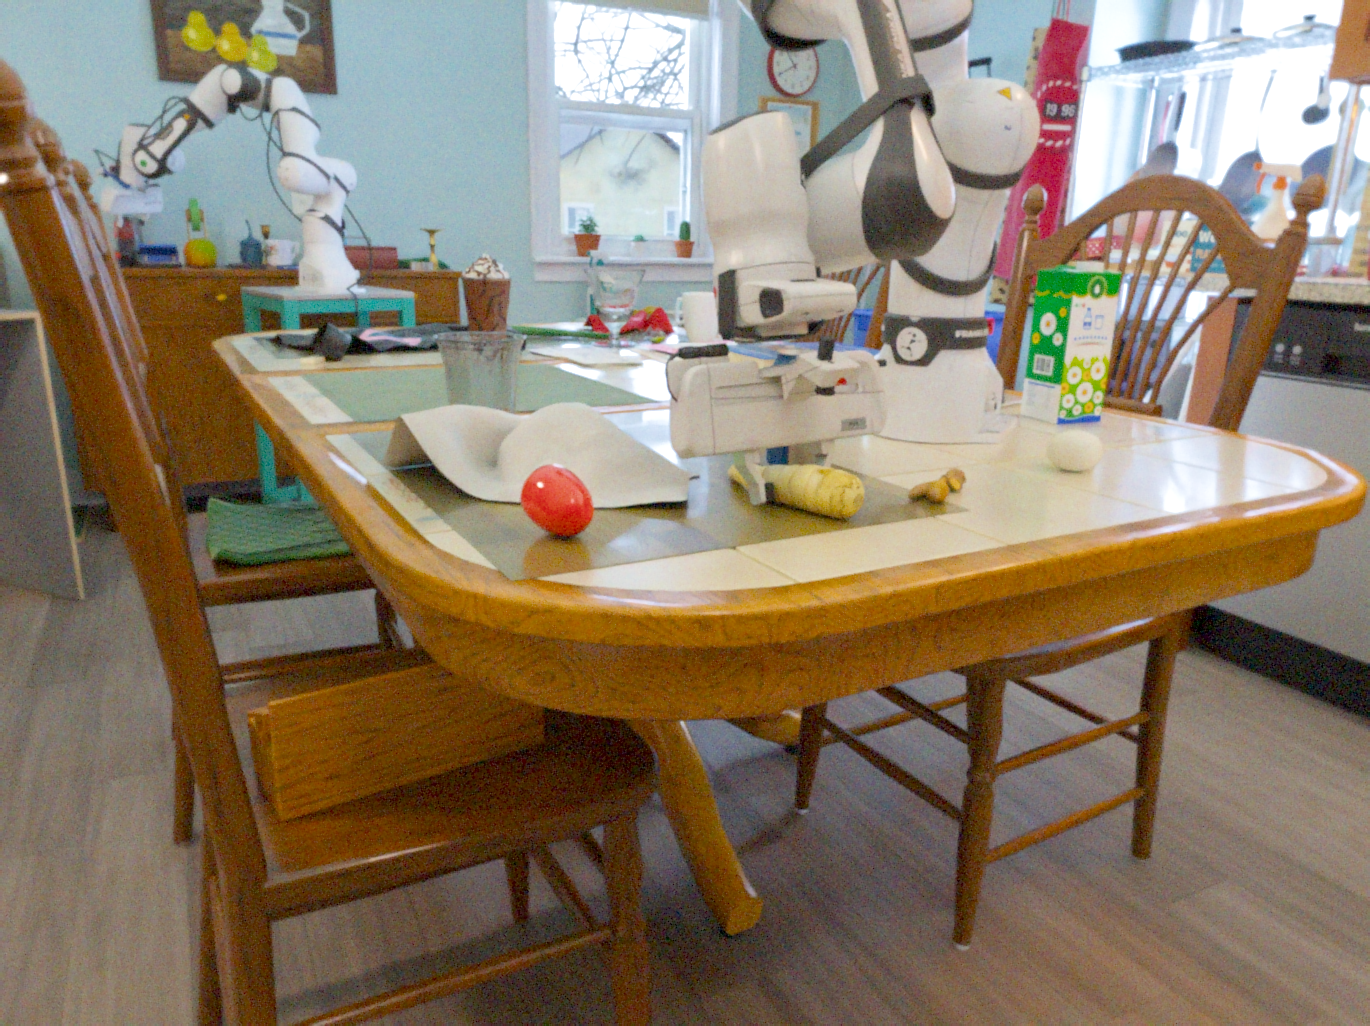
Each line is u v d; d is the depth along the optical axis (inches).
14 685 84.27
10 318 92.70
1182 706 85.76
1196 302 140.46
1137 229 132.07
